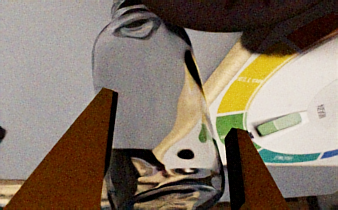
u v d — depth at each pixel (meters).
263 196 0.150
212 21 0.179
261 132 0.319
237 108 0.288
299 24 0.230
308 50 0.248
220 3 0.170
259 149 0.341
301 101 0.289
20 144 0.309
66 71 0.254
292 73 0.261
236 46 0.250
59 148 0.133
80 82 0.265
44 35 0.228
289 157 0.363
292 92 0.278
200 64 0.269
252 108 0.286
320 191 0.491
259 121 0.301
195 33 0.246
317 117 0.310
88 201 0.123
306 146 0.346
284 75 0.262
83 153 0.135
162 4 0.165
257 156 0.164
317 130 0.327
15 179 0.350
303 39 0.241
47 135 0.305
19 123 0.288
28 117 0.284
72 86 0.266
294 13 0.183
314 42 0.245
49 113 0.285
